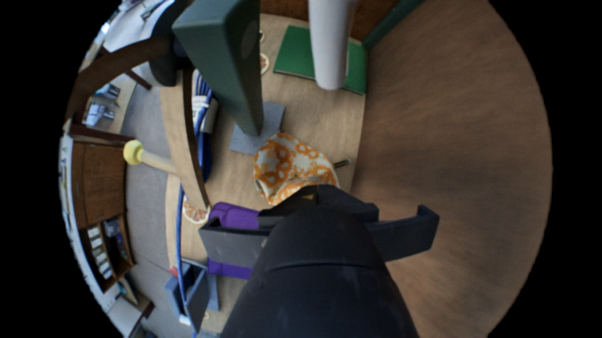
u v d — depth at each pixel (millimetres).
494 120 61
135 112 797
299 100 296
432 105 145
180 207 149
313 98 302
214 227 84
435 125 141
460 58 87
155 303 756
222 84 85
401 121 205
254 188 281
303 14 270
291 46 274
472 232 73
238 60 62
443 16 83
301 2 228
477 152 84
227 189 270
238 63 64
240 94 99
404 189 180
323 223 58
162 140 904
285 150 284
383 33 248
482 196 73
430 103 149
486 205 66
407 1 128
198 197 152
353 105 321
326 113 308
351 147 320
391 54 233
